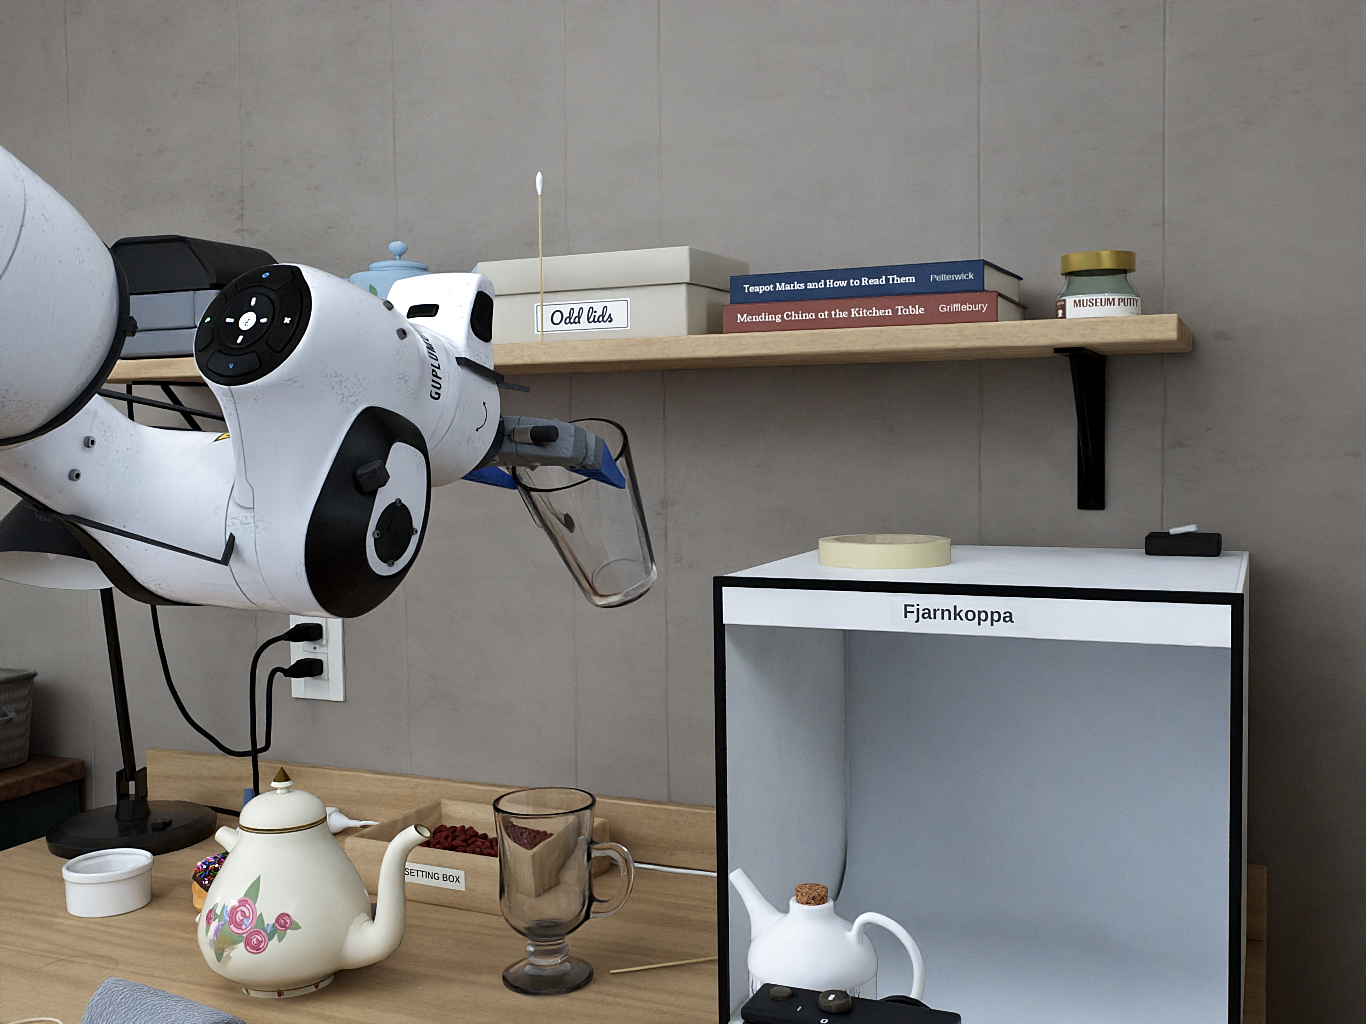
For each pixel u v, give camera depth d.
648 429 1.311
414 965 1.075
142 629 1.585
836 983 0.812
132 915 1.196
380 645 1.451
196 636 1.553
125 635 1.596
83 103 1.577
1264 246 1.086
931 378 1.199
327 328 0.665
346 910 1.021
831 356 1.094
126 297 0.548
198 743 1.560
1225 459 1.106
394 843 1.013
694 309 1.134
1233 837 0.813
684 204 1.284
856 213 1.218
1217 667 1.089
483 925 1.160
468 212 1.379
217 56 1.495
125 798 1.424
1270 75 1.078
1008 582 0.887
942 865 1.182
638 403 1.314
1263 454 1.095
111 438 0.686
